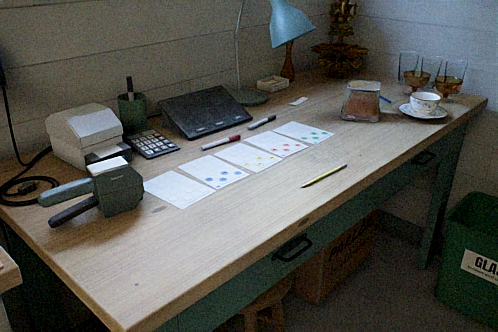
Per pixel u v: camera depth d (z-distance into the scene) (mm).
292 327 1616
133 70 1332
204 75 1545
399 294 1771
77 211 863
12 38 1065
